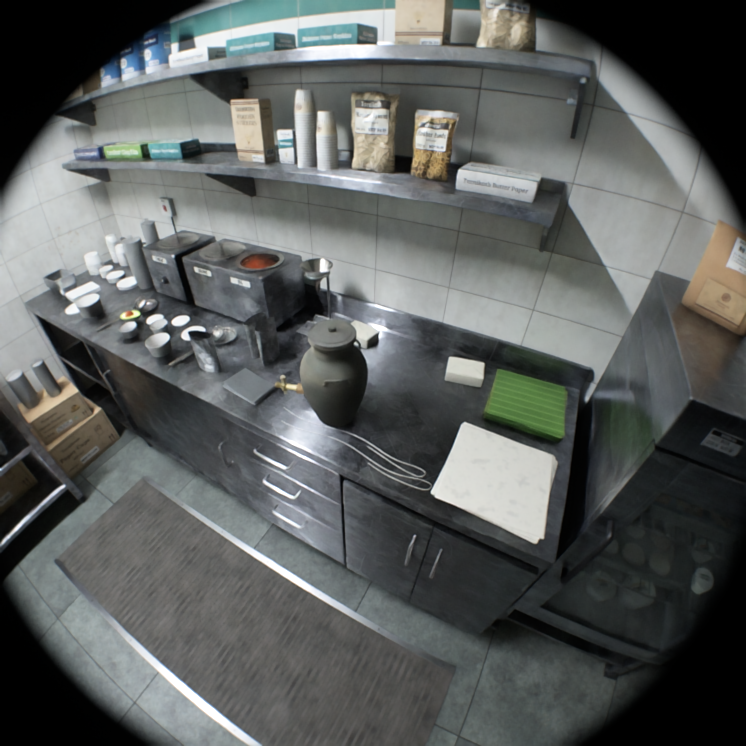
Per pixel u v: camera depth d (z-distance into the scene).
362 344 1.398
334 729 1.157
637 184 0.833
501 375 1.257
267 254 1.496
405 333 1.469
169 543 1.664
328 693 1.247
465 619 1.221
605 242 0.956
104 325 1.508
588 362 1.187
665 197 0.814
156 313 1.590
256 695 1.229
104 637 1.327
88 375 1.825
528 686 1.255
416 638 1.402
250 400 1.157
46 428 1.721
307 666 1.315
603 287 1.029
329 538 1.363
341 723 1.173
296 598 1.508
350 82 1.021
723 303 0.672
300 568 1.611
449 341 1.389
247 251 1.507
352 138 1.128
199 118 1.342
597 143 0.827
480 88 0.880
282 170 1.043
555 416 1.113
